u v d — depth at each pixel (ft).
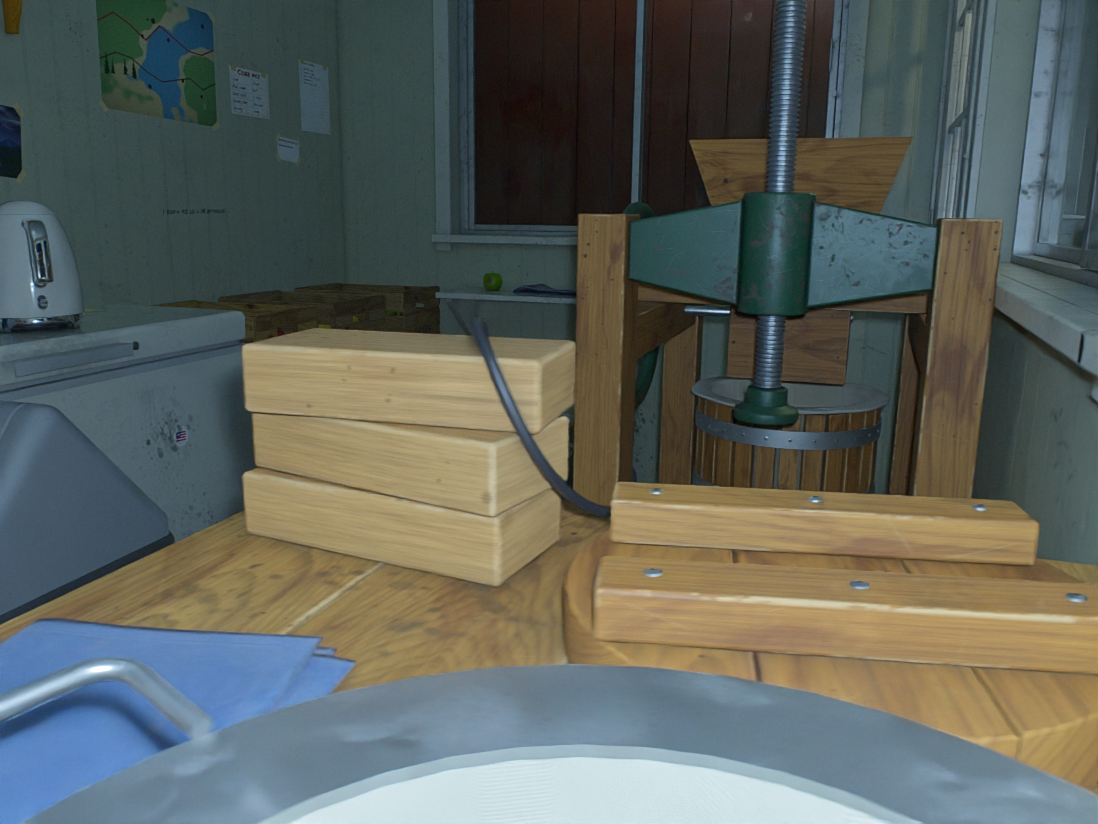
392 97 11.005
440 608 1.620
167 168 8.584
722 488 1.704
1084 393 2.556
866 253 3.694
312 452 1.877
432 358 1.723
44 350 5.131
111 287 8.059
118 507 3.783
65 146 7.465
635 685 0.909
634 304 4.237
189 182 8.881
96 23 7.652
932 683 1.157
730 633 1.230
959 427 3.652
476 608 1.622
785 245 3.744
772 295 3.796
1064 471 2.713
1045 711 1.092
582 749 0.807
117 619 1.559
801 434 4.856
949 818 0.709
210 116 9.079
